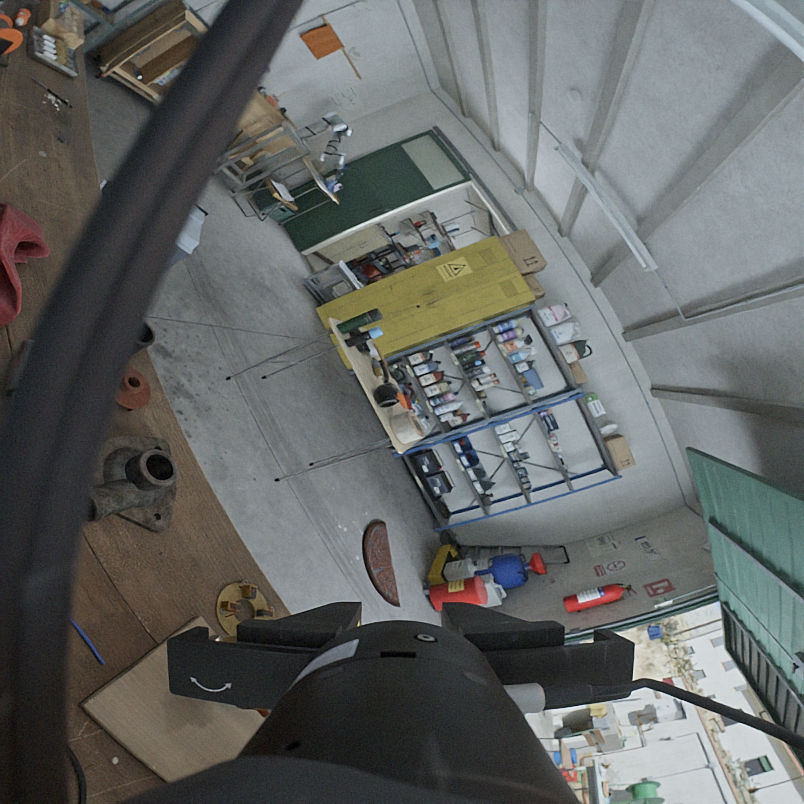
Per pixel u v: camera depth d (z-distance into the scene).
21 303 0.292
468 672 0.070
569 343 3.389
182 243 1.531
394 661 0.071
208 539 0.390
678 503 3.591
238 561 0.410
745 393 1.942
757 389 1.795
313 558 1.955
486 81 2.410
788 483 1.757
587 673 0.099
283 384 2.593
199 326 2.029
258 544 1.662
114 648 0.232
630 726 3.727
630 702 4.212
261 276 3.046
